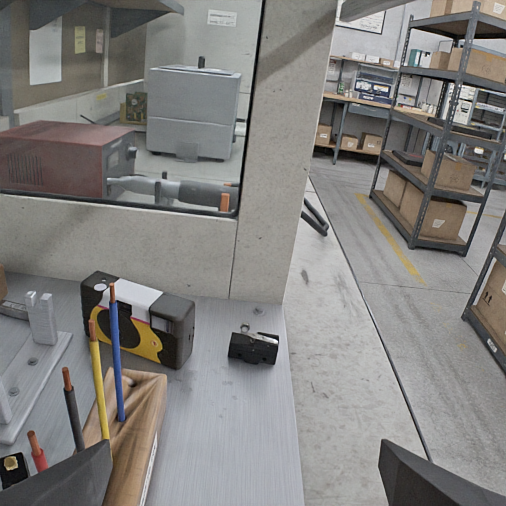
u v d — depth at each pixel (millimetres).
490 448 1362
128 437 256
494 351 1848
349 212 3579
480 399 1607
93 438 250
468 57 2338
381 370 415
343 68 5264
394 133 5666
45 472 86
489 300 2016
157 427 284
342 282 578
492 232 3683
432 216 2957
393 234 3240
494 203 4745
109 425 262
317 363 415
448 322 2143
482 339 2025
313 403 364
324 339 453
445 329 2077
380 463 110
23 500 72
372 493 283
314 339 451
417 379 1698
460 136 2590
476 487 76
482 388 1672
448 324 2125
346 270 613
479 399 1606
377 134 5681
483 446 1371
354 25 4978
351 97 4824
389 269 2650
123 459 240
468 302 2143
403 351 1870
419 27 3292
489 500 70
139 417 272
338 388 385
